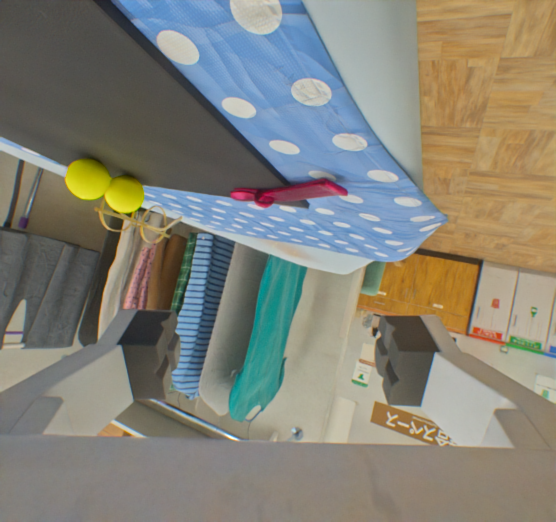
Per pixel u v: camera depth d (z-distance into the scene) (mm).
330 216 278
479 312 4003
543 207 2262
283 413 1815
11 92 177
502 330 3889
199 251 1477
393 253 347
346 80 109
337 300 1819
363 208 231
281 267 1526
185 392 1529
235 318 1491
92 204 2121
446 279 4113
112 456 51
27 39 123
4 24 118
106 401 85
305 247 486
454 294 4053
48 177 1863
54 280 1690
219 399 1488
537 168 1818
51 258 1699
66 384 75
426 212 210
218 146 178
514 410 67
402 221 235
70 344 1829
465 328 3948
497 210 2507
